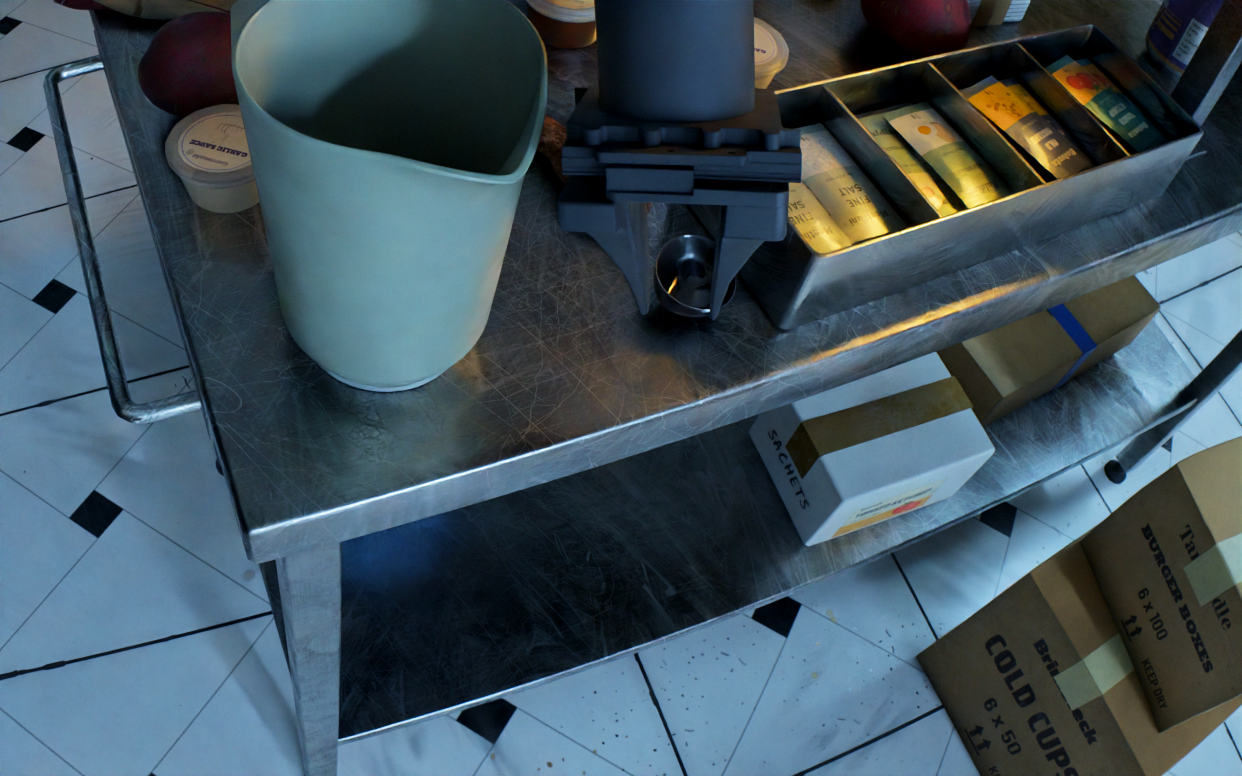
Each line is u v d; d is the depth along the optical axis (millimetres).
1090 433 981
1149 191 441
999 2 546
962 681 1012
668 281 473
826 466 937
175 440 1542
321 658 722
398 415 473
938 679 1062
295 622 647
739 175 283
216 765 1237
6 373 1677
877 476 914
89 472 1535
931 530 975
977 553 1162
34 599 1424
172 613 1375
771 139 273
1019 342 990
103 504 1498
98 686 1330
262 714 1267
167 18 682
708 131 284
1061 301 463
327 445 470
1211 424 1150
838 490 919
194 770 1238
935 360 974
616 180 300
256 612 1354
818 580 983
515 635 1023
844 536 999
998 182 439
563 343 479
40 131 2035
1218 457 693
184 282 545
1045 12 565
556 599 1037
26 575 1449
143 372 1628
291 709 1264
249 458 474
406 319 411
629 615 1008
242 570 1395
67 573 1440
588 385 463
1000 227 427
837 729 1084
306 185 361
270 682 1291
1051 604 839
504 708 1209
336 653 720
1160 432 1041
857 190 451
